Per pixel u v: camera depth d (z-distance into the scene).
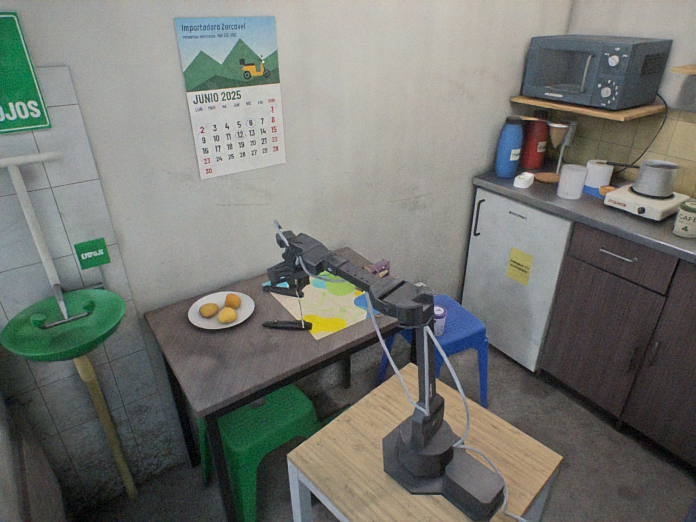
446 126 1.999
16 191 1.147
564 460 1.887
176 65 1.287
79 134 1.210
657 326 1.727
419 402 1.028
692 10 1.812
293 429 1.503
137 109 1.274
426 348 0.935
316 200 1.751
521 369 2.355
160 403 1.693
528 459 1.119
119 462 1.636
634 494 1.756
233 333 1.424
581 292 1.946
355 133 1.733
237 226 1.598
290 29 1.434
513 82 2.140
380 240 2.040
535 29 2.085
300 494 1.170
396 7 1.622
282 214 1.687
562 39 1.909
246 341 1.390
